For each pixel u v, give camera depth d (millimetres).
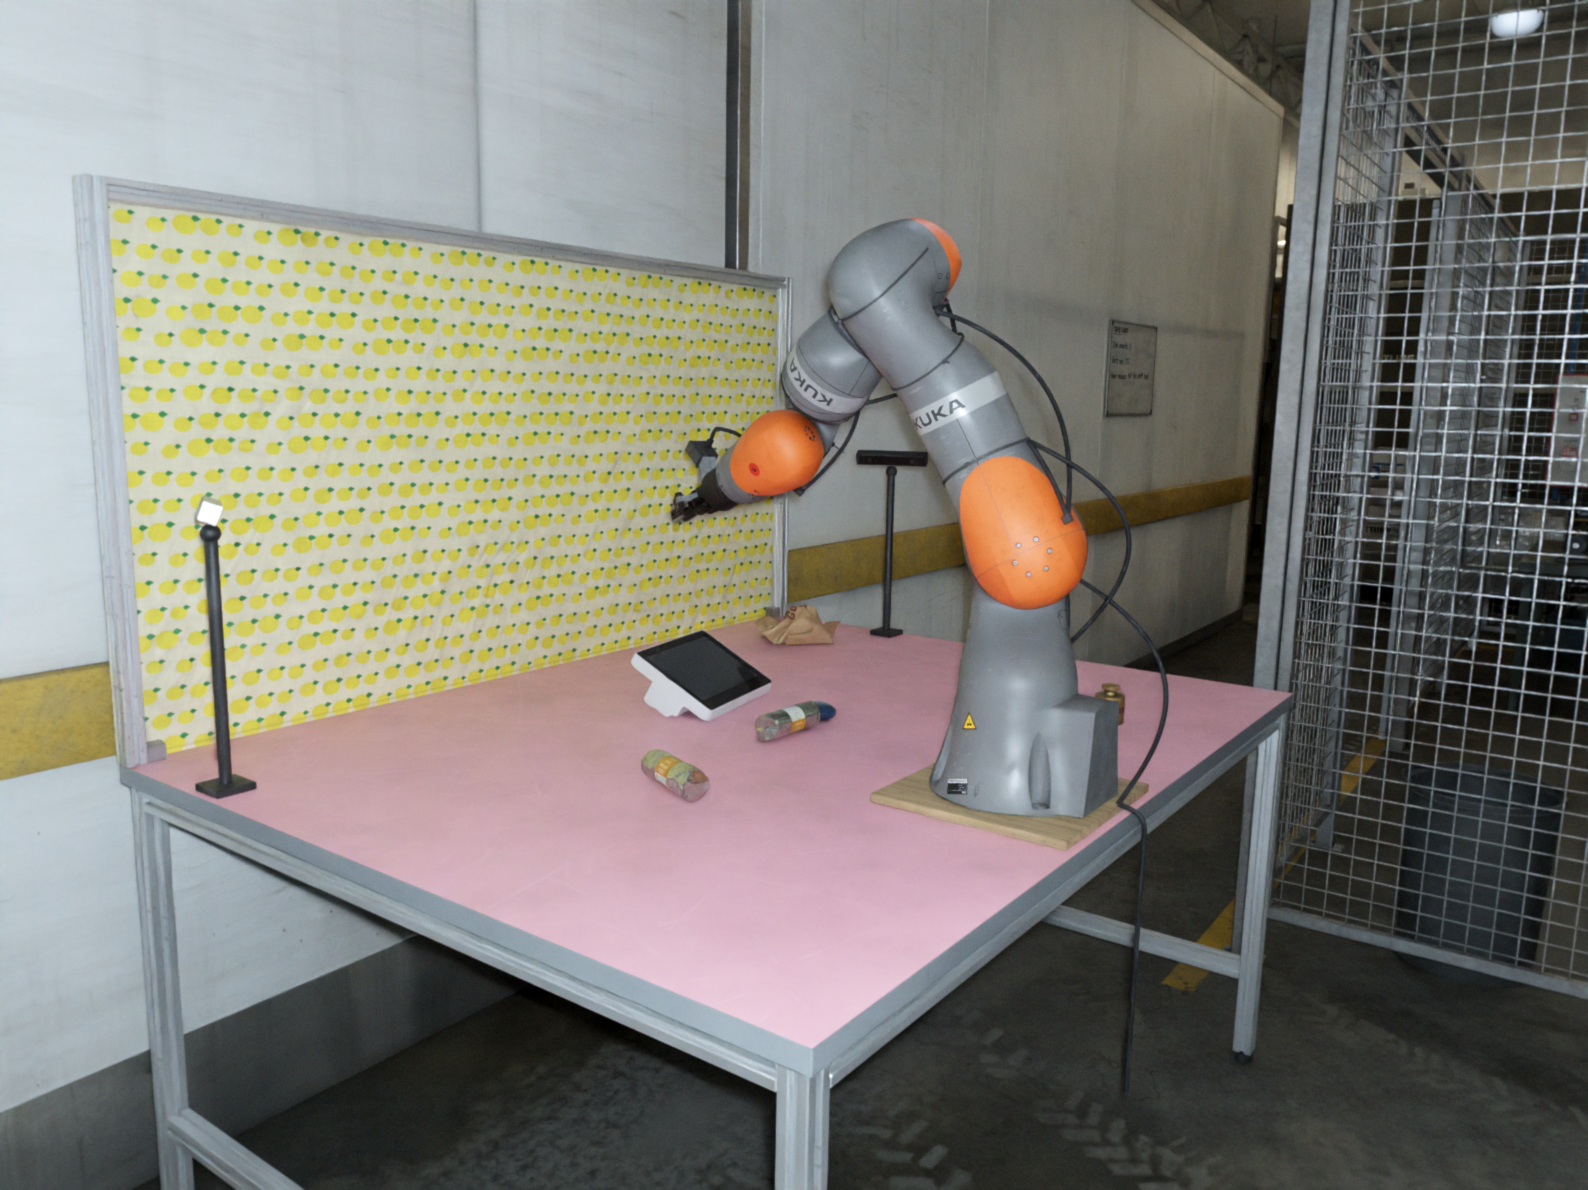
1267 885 2468
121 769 1826
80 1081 1968
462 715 2138
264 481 1968
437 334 2208
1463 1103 2389
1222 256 6475
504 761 1880
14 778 1838
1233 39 13494
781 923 1325
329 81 2136
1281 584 2818
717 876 1450
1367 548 8637
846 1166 2158
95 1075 1987
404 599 2214
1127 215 5295
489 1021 2629
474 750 1934
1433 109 14052
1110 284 5222
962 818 1635
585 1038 2567
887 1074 2453
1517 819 2771
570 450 2506
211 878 2119
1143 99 5298
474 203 2421
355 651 2142
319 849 1521
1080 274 4945
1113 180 5121
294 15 2069
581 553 2565
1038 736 1648
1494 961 2675
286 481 1999
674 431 2760
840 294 1589
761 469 1893
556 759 1895
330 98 2141
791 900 1386
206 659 1922
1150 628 6175
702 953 1251
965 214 4092
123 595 1784
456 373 2252
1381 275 3435
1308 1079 2463
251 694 1991
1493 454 6595
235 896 2160
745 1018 1123
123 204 1745
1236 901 2973
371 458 2125
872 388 1772
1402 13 12486
